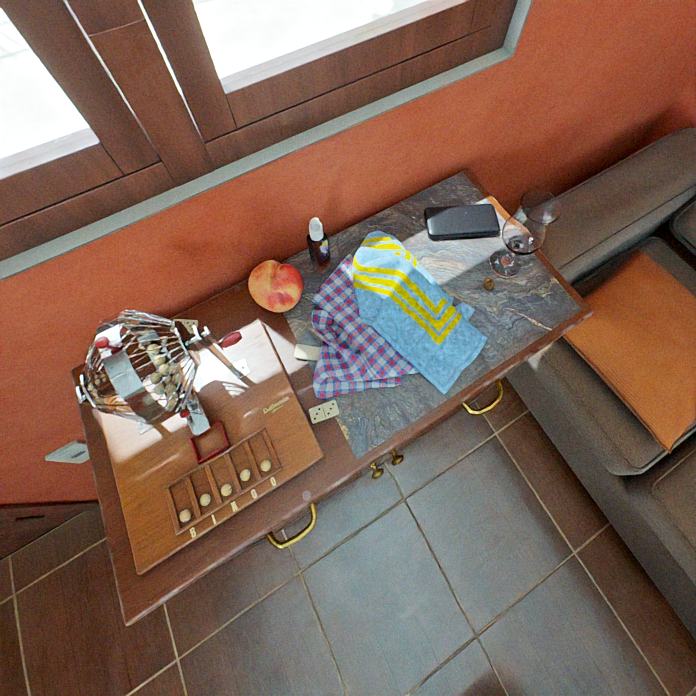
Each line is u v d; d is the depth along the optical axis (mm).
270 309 627
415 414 590
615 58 822
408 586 1162
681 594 1004
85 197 470
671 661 1084
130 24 364
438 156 755
